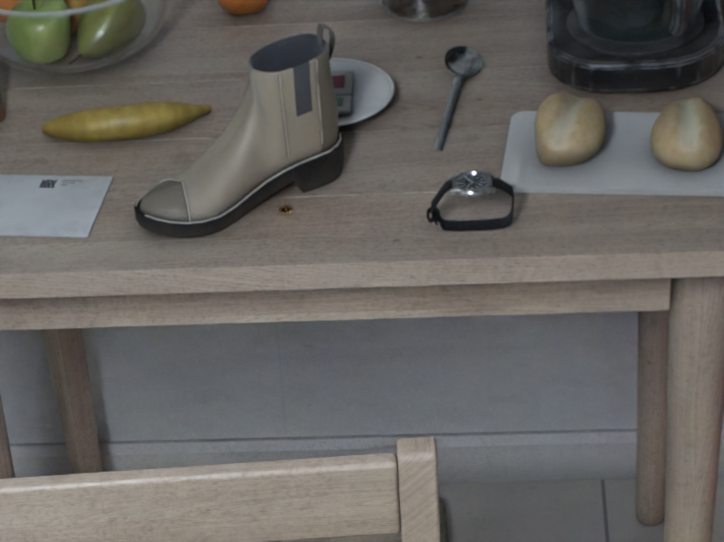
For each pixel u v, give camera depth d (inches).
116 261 80.01
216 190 80.37
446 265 78.37
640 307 81.59
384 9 93.54
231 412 113.87
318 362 111.37
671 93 85.97
